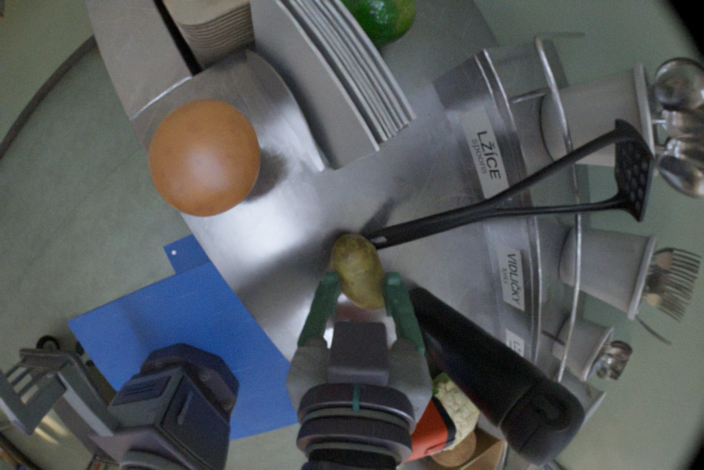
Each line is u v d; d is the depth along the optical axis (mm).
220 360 424
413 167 260
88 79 695
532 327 274
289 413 504
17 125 587
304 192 246
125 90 179
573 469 349
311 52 112
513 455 864
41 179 750
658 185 105
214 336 419
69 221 851
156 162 113
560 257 231
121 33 155
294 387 116
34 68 444
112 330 376
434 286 308
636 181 78
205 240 238
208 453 286
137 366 404
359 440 82
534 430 93
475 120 214
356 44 115
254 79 206
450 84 213
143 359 403
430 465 450
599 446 249
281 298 270
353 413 91
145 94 186
